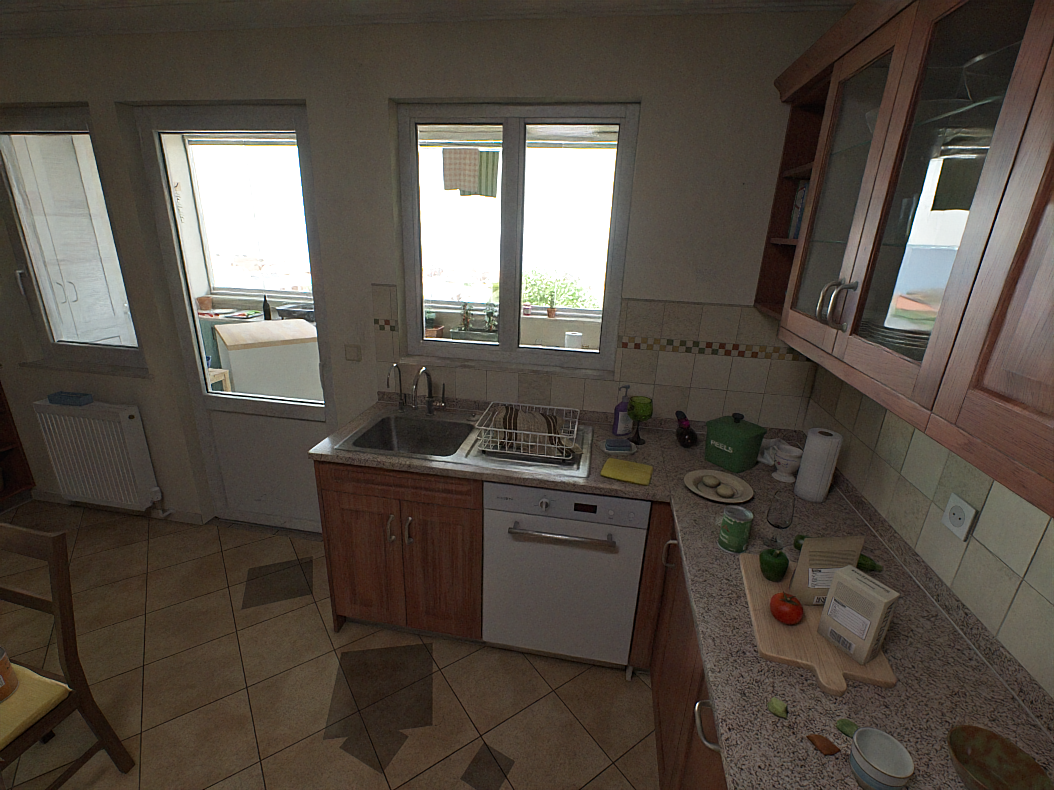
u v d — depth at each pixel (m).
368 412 2.233
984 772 0.795
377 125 1.985
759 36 1.671
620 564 1.771
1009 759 0.788
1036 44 0.657
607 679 1.979
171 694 1.846
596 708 1.857
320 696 1.863
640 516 1.686
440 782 1.589
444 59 1.865
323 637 2.129
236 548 2.681
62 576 1.327
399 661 2.026
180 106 2.187
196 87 2.064
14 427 2.885
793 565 1.267
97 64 2.106
